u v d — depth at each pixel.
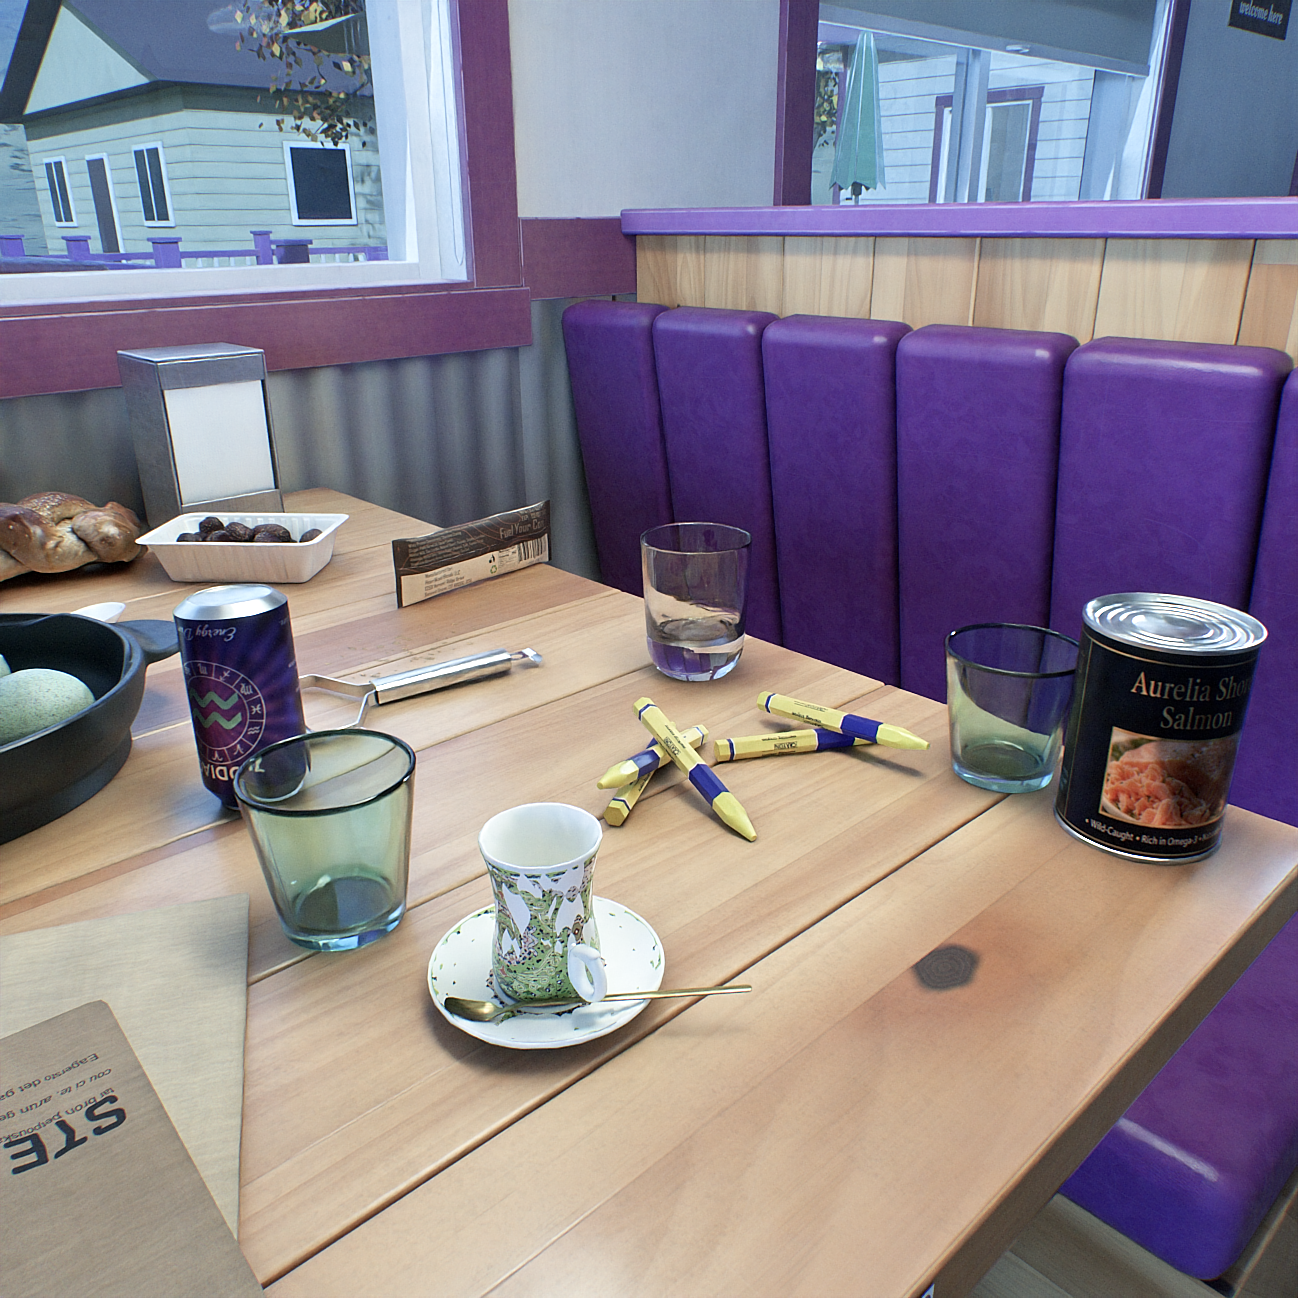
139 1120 0.390
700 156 1.666
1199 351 0.929
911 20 1.930
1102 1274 0.821
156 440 1.084
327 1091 0.414
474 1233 0.355
